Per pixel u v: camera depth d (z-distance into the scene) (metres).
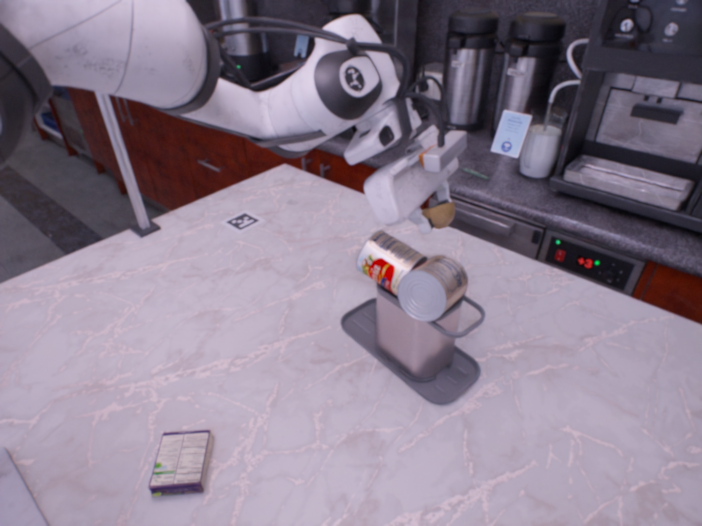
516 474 0.655
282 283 1.028
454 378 0.794
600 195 1.077
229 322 0.924
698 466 0.661
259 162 1.870
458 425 0.722
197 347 0.868
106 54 0.379
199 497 0.633
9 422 0.736
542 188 1.198
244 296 0.992
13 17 0.337
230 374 0.813
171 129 2.247
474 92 1.468
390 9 1.614
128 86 0.413
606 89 1.118
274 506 0.622
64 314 0.950
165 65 0.410
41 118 3.979
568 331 0.891
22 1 0.336
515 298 0.975
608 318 0.920
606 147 1.177
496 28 1.385
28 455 0.688
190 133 2.140
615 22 0.902
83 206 3.034
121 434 0.716
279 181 1.463
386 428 0.720
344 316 0.917
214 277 1.049
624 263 1.079
